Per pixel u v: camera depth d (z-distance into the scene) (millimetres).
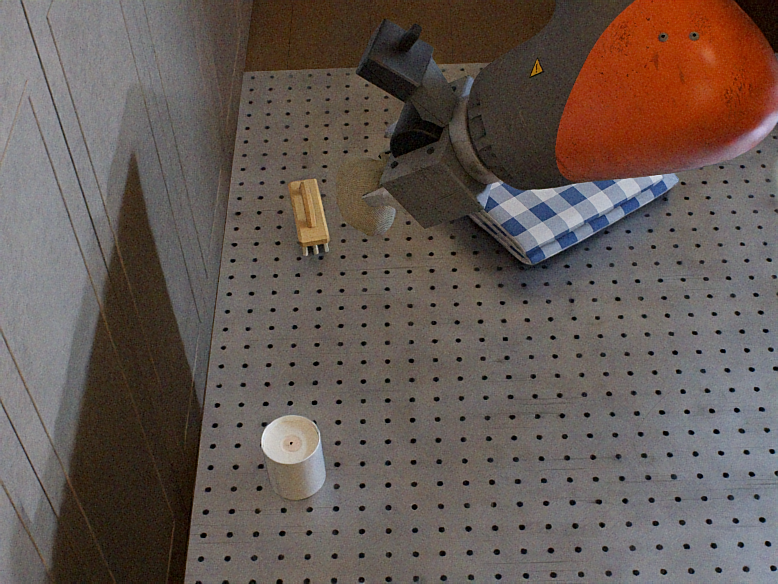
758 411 1205
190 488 2020
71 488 1351
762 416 1201
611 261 1347
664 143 741
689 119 722
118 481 1557
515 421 1211
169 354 1889
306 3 2953
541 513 1140
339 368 1265
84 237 1435
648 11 731
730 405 1211
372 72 833
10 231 1178
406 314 1310
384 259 1364
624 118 742
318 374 1261
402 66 831
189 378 2040
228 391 1252
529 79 791
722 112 719
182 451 1950
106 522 1494
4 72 1172
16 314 1188
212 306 2279
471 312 1307
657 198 1409
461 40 2828
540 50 788
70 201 1382
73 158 1398
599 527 1127
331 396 1242
